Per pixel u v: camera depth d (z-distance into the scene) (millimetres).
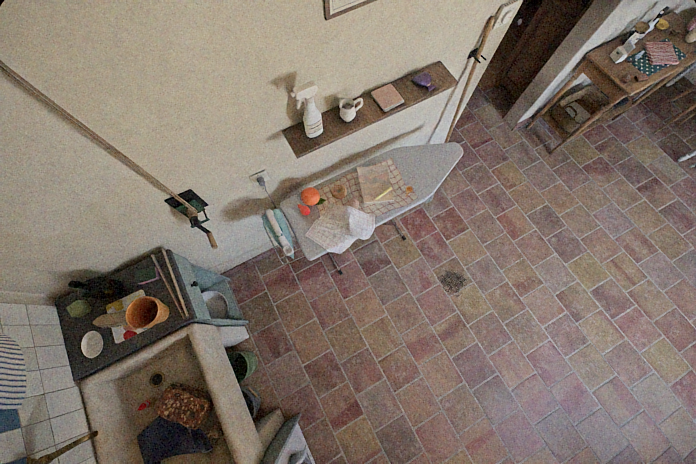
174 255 1489
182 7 664
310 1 790
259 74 899
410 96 1217
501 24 1254
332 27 887
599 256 2350
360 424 1970
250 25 765
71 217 1023
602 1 1750
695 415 2005
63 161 836
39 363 1166
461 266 2318
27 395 1072
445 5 1038
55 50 624
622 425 1986
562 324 2184
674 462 1919
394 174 1574
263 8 746
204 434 1360
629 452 1938
